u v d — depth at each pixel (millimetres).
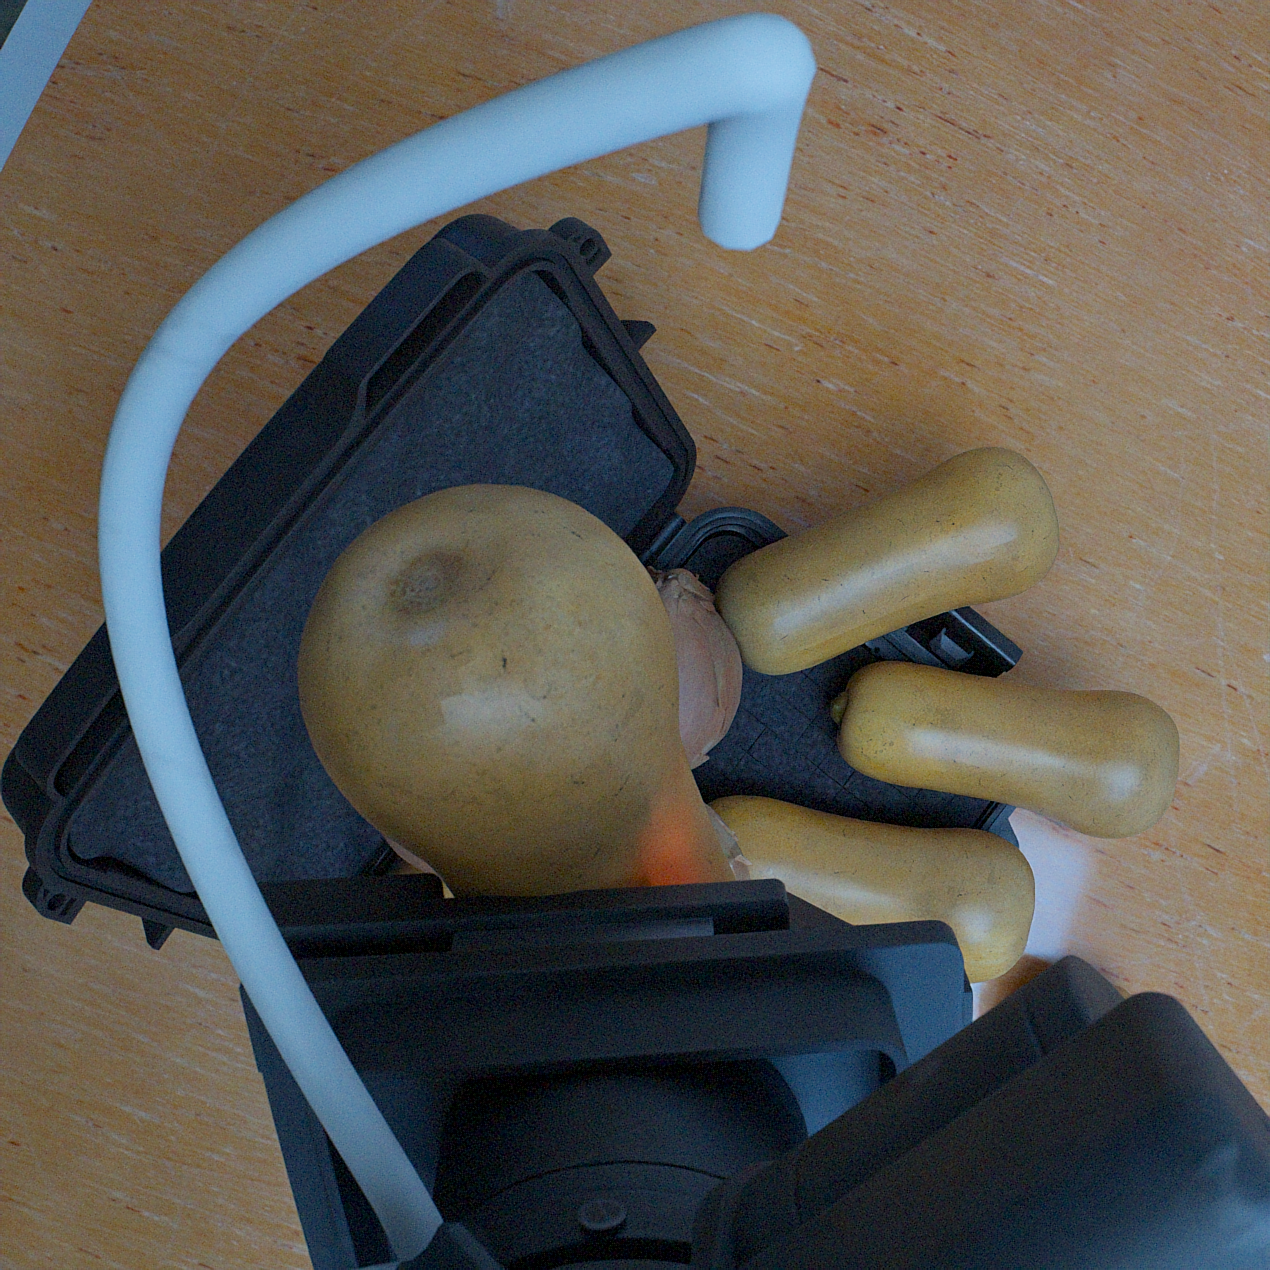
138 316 552
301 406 392
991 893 553
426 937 218
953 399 682
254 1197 571
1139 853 716
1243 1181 109
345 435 383
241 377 569
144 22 546
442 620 200
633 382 488
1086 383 705
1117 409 711
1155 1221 109
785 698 586
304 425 384
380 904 220
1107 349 709
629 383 486
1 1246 528
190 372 127
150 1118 555
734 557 578
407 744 196
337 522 408
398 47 589
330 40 577
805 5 654
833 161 661
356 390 378
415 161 106
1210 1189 109
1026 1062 142
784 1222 142
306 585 408
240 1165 569
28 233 532
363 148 585
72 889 376
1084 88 704
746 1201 149
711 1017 208
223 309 121
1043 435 698
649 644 218
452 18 597
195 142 558
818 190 658
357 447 390
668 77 96
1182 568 723
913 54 673
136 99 547
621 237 627
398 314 382
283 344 575
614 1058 196
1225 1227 109
